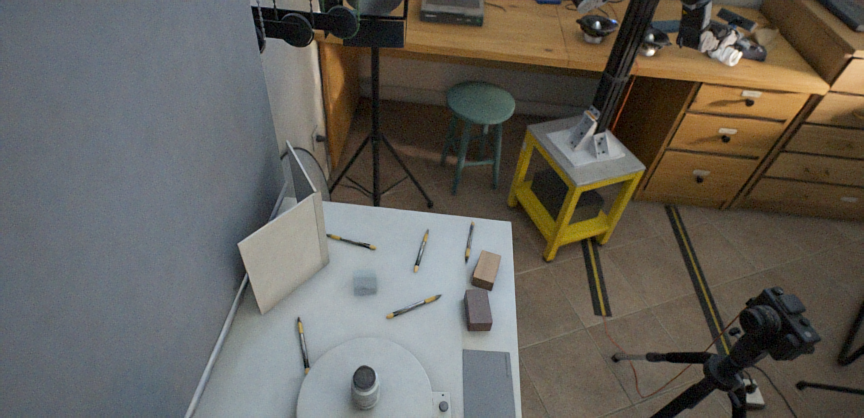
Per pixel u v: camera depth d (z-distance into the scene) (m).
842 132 1.985
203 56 0.755
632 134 2.452
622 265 2.082
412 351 0.992
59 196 0.494
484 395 0.935
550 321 1.863
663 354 1.411
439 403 0.897
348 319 1.034
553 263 2.064
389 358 0.936
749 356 1.048
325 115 2.193
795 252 2.203
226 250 0.920
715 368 1.140
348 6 2.015
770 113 1.948
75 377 0.546
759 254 2.179
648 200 2.374
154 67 0.631
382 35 1.327
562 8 2.145
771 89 1.873
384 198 2.270
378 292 1.086
